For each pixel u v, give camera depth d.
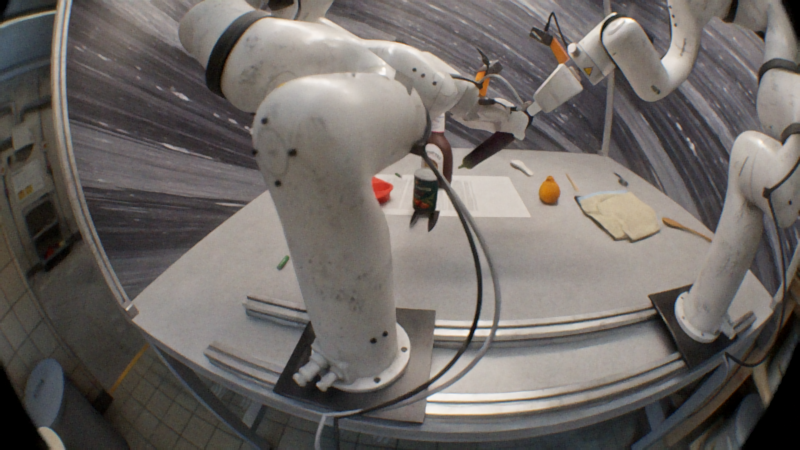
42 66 0.971
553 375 0.276
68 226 1.738
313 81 0.174
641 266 0.432
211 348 0.305
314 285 0.219
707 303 0.188
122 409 0.548
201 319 0.384
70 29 0.166
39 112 1.138
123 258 0.378
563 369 0.280
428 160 0.265
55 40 0.131
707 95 0.437
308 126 0.160
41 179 1.317
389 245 0.246
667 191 0.724
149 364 0.901
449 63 1.253
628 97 0.965
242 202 0.834
